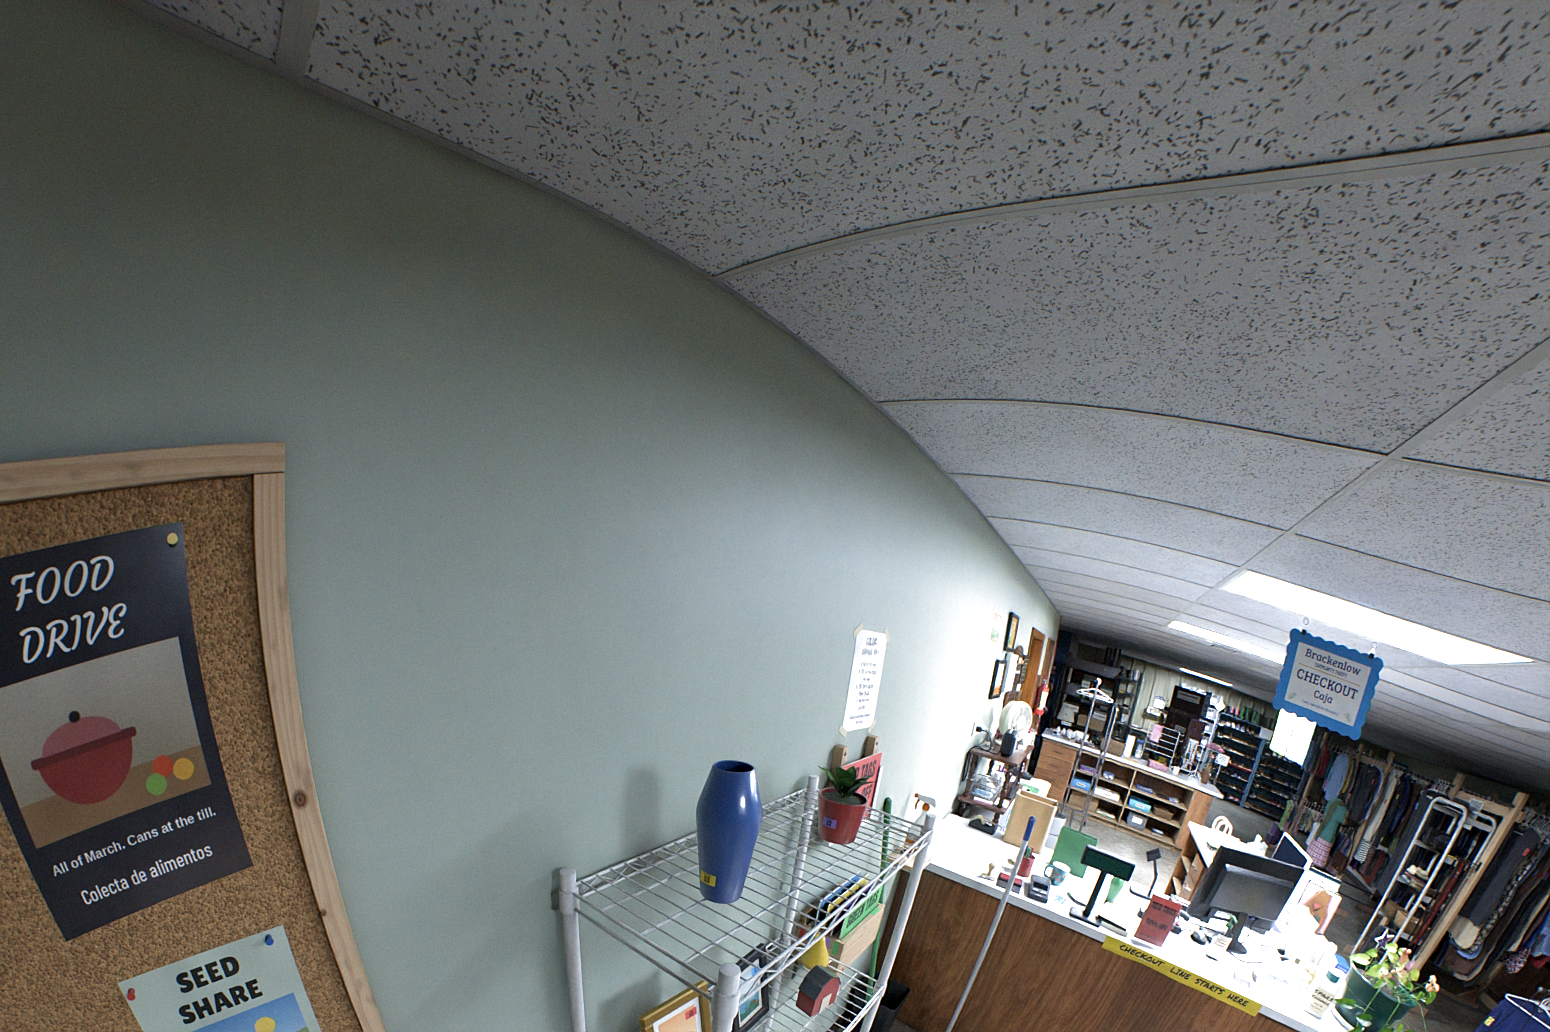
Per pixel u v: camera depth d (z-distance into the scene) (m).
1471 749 1.787
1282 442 0.434
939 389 0.792
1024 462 1.063
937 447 1.142
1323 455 0.398
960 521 1.574
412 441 0.405
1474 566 0.366
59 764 0.261
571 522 0.583
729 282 0.536
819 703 1.208
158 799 0.344
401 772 0.550
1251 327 0.266
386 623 0.474
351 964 0.553
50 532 0.195
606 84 0.187
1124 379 0.508
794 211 0.356
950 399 0.823
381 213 0.245
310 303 0.260
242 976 0.455
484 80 0.170
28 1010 0.266
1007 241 0.318
